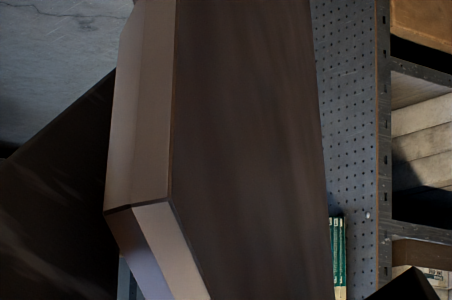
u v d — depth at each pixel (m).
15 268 0.070
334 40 2.526
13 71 3.967
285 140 0.129
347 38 2.497
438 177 2.557
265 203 0.107
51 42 3.670
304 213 0.134
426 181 2.587
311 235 0.136
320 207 0.151
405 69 2.461
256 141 0.108
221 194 0.087
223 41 0.100
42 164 0.082
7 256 0.071
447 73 2.786
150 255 0.074
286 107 0.135
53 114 4.478
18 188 0.077
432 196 2.708
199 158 0.081
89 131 0.092
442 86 2.528
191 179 0.077
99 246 0.080
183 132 0.078
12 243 0.072
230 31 0.105
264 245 0.102
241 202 0.094
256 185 0.103
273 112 0.123
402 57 2.685
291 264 0.116
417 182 2.611
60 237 0.077
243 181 0.097
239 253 0.089
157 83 0.078
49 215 0.078
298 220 0.127
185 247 0.074
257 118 0.111
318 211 0.148
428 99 2.626
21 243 0.073
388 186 2.361
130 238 0.074
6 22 3.499
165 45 0.081
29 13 3.422
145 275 0.078
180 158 0.075
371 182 2.354
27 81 4.074
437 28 2.579
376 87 2.393
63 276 0.074
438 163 2.564
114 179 0.075
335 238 2.363
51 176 0.082
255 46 0.119
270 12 0.137
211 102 0.089
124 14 3.416
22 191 0.078
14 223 0.074
